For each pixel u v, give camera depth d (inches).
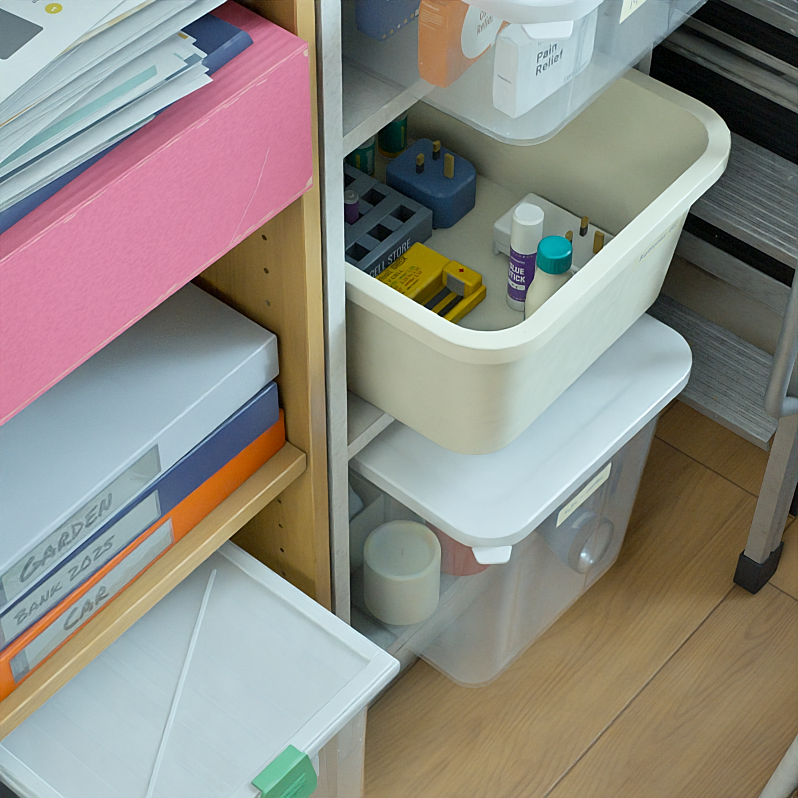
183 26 43.27
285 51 46.36
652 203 58.70
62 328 44.65
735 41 71.91
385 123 52.95
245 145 46.70
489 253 66.33
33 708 53.75
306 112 48.04
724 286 85.08
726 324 86.44
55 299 43.90
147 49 42.76
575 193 66.50
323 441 59.12
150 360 54.72
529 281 63.50
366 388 61.36
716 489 82.14
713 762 73.46
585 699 75.26
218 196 46.89
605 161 64.89
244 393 55.52
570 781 72.88
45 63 40.56
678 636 77.22
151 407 53.59
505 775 73.03
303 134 48.43
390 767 73.22
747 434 72.87
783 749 73.85
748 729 74.42
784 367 67.14
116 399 53.77
